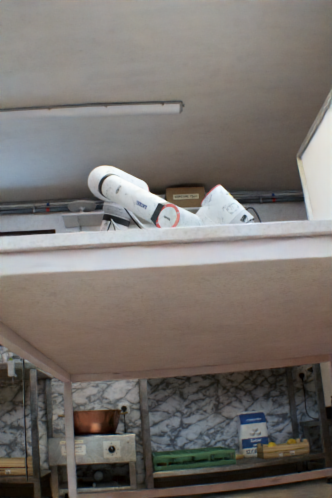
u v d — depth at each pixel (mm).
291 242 688
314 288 987
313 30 2483
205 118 3223
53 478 2851
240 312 1142
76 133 3272
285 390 3731
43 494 3359
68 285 835
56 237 666
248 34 2503
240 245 683
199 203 3976
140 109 2985
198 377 3734
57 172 3742
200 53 2628
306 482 3075
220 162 3789
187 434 3581
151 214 1432
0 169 3621
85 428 3076
